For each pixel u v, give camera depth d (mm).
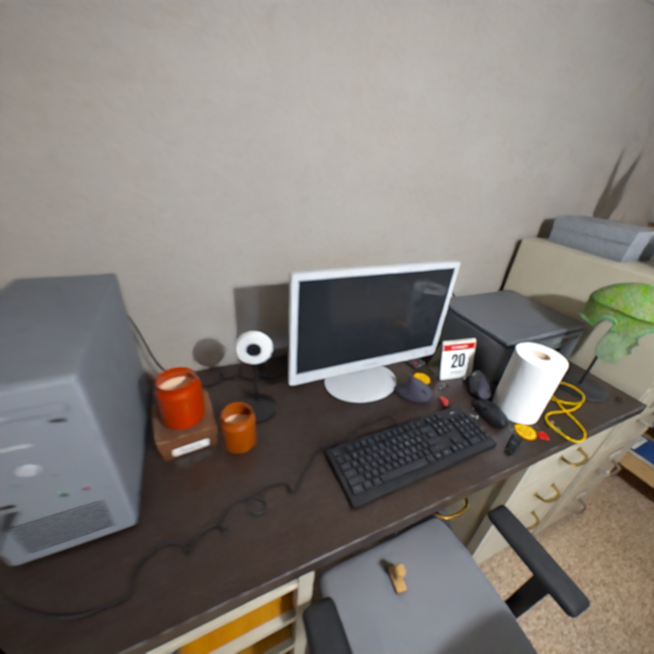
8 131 623
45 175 675
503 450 817
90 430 450
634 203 1650
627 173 1500
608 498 1751
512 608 905
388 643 776
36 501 471
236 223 883
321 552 576
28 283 631
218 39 681
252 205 877
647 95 1299
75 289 626
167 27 642
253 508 634
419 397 935
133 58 643
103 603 491
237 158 805
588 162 1352
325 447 780
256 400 877
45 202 696
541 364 823
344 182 953
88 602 490
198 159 772
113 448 520
